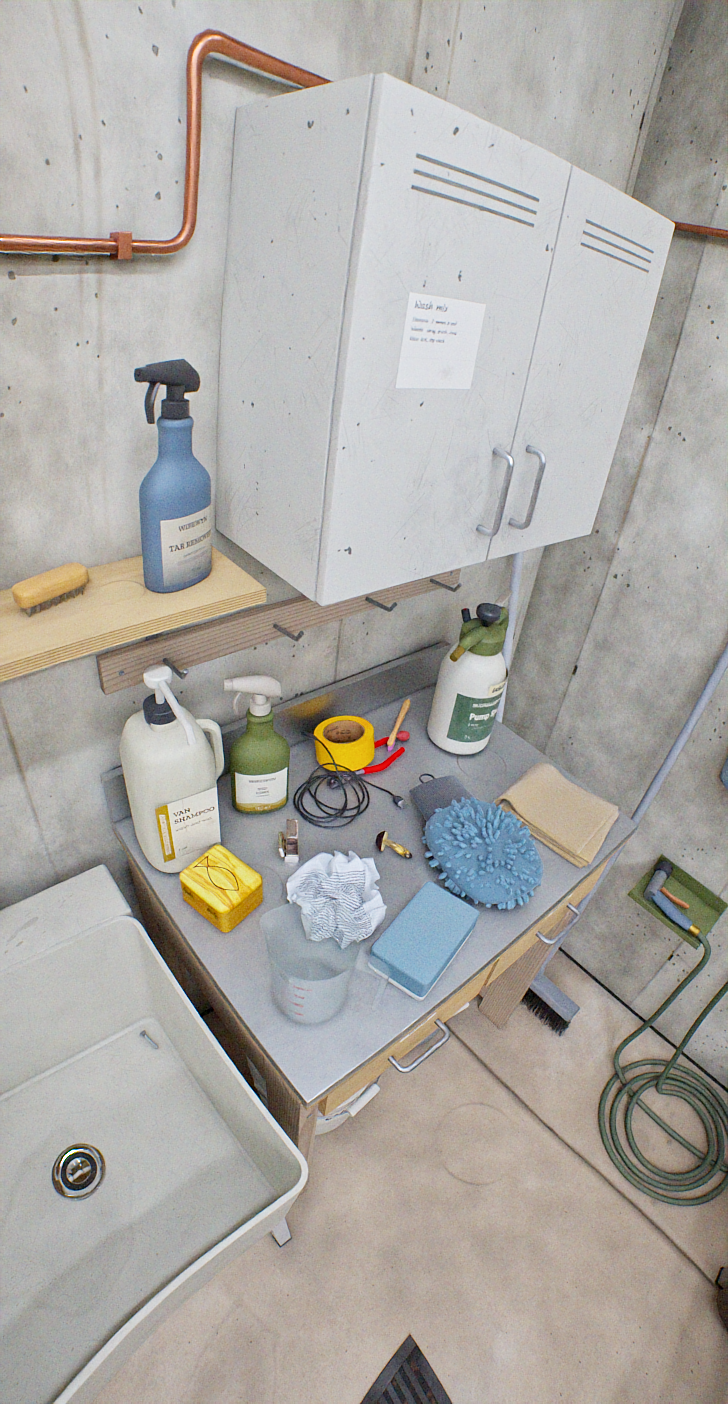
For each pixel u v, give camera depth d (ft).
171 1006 2.910
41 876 3.146
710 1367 3.445
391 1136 4.573
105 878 3.077
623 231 2.334
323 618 3.593
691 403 3.718
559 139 2.810
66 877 3.286
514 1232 4.006
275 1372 3.158
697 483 3.887
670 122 3.073
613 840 3.699
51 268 1.752
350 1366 3.225
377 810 3.632
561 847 3.550
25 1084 2.909
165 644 2.917
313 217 1.731
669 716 4.623
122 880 3.632
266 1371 3.156
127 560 2.587
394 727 4.170
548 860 3.504
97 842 3.331
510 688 5.791
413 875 3.289
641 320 2.784
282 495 2.342
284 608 3.341
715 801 4.519
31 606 2.094
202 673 3.265
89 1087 3.001
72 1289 2.246
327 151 1.588
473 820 3.443
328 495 2.136
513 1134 4.691
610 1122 4.799
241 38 1.706
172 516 2.228
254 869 3.156
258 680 3.010
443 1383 3.221
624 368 2.907
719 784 4.453
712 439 3.702
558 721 5.480
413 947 2.744
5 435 1.963
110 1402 2.995
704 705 4.172
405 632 4.327
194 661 3.098
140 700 3.063
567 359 2.570
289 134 1.672
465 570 4.428
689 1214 4.169
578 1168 4.470
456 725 3.976
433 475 2.407
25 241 1.586
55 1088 2.944
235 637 3.207
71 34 1.459
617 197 2.191
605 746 5.174
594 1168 4.475
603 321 2.590
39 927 2.756
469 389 2.278
